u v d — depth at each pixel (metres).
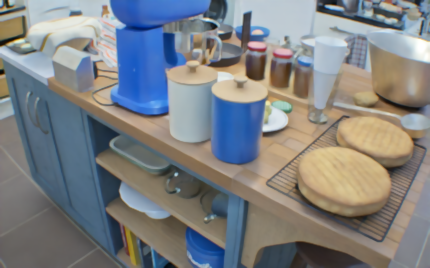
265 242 0.818
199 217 0.994
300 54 1.272
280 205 0.675
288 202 0.673
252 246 0.856
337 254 0.897
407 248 1.705
